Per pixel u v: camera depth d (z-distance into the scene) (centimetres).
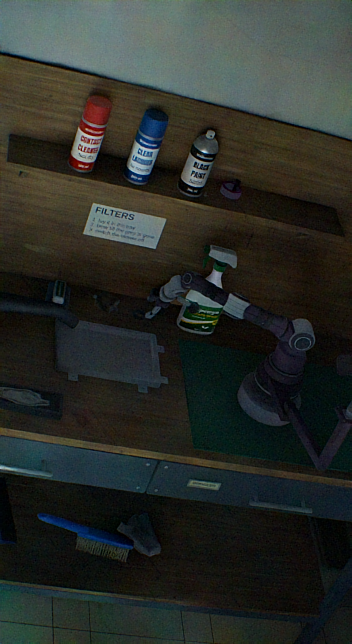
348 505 291.3
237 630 340.7
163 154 281.6
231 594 321.6
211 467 274.1
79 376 277.8
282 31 264.5
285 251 308.5
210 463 272.3
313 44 268.0
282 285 316.6
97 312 300.3
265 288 316.5
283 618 325.8
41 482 328.4
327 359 322.1
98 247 298.5
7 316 285.4
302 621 328.4
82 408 269.2
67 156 271.7
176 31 260.6
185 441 273.6
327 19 263.8
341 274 316.9
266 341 318.0
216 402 288.6
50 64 260.8
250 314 273.0
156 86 270.1
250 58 268.4
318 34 266.3
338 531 391.6
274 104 278.3
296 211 291.4
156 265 305.4
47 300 292.8
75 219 291.2
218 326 315.3
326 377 314.4
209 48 265.0
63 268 301.5
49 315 274.3
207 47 264.7
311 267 313.6
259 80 273.0
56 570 305.1
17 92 263.3
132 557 319.0
